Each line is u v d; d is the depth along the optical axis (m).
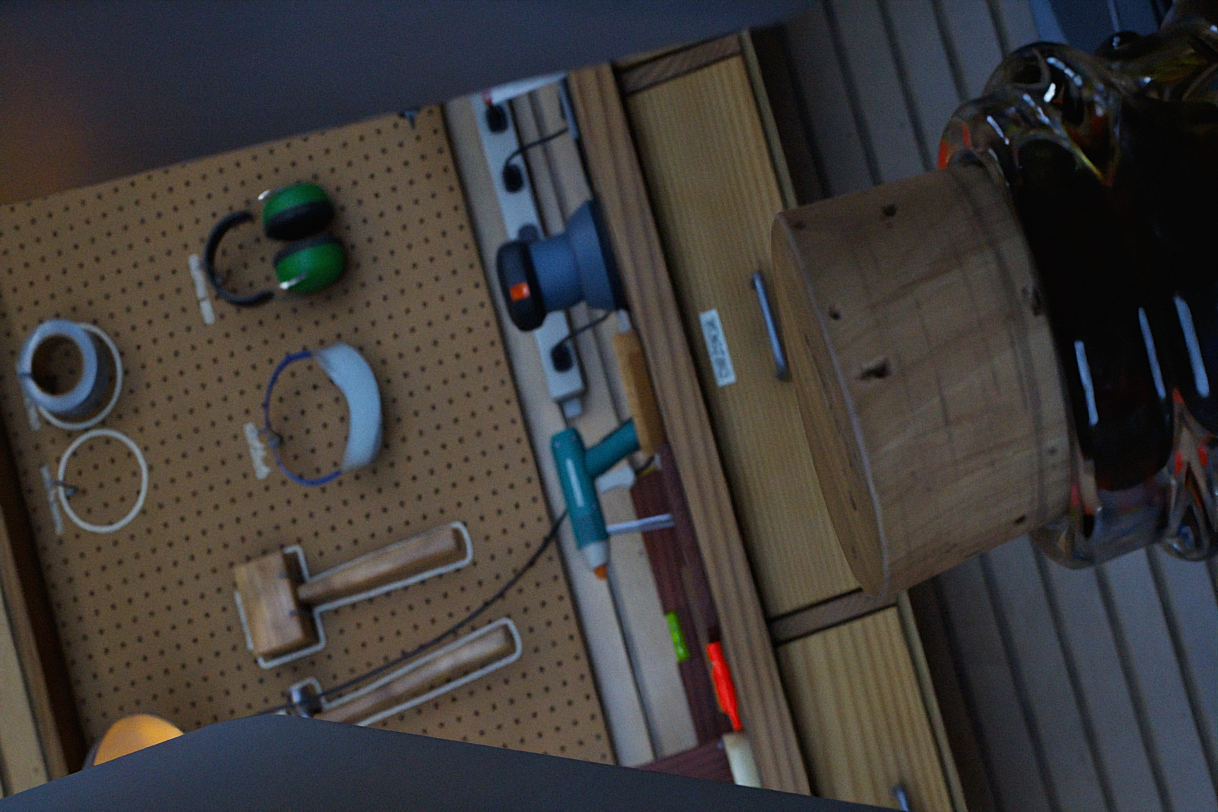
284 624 2.269
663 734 2.307
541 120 2.348
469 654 2.253
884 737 1.707
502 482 2.306
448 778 0.087
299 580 2.318
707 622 1.740
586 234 1.812
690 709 2.227
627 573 2.317
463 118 2.356
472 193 2.354
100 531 2.366
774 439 1.727
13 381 2.386
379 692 2.268
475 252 2.319
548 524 2.298
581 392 2.307
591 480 2.101
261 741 0.099
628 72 1.758
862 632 1.712
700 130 1.743
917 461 0.064
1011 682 2.252
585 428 2.329
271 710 2.248
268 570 2.273
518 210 2.306
